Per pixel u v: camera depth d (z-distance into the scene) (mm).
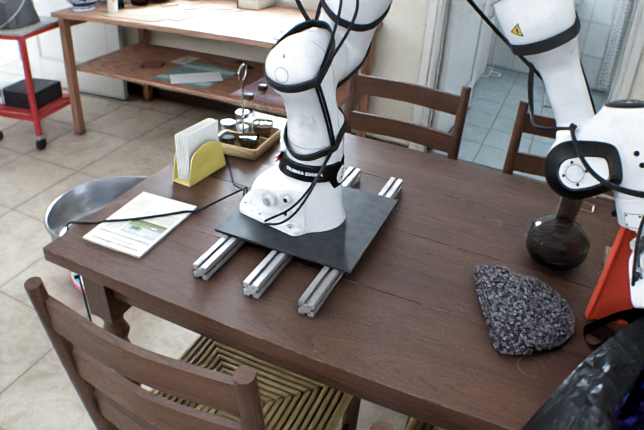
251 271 1051
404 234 1193
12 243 2289
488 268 1058
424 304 1006
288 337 913
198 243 1114
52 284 2089
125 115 3519
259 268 1011
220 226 1105
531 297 1005
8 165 2876
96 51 3609
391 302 1005
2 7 2655
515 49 748
